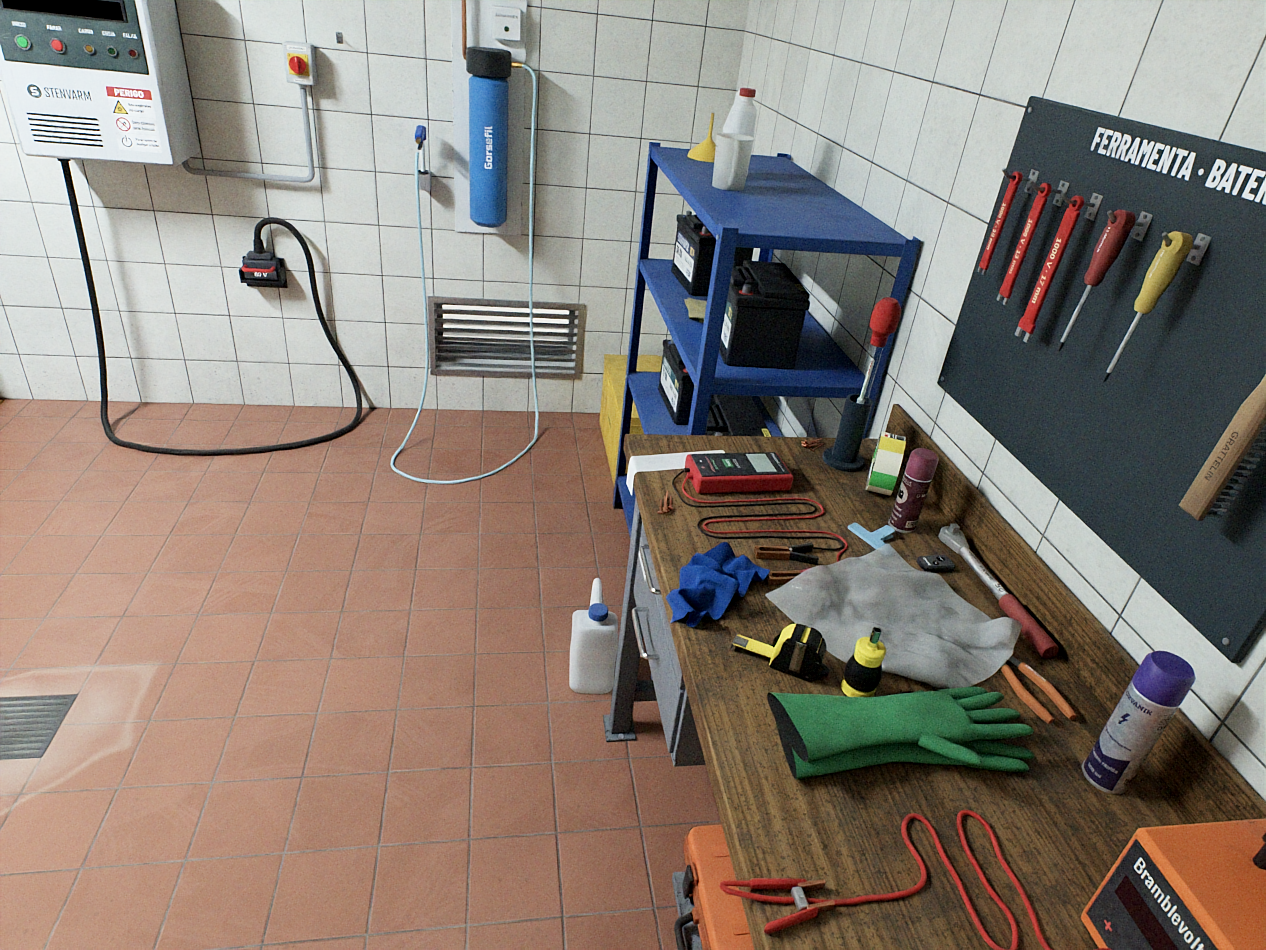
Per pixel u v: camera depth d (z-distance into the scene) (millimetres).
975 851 968
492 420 3593
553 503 3083
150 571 2526
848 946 854
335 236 3174
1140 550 1140
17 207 2956
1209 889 764
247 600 2461
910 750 1062
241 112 2904
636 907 1774
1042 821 1015
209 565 2579
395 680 2253
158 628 2326
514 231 3256
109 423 3167
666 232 3364
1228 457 941
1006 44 1472
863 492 1658
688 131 3168
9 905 1645
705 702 1124
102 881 1704
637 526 1813
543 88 3010
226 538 2702
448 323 3601
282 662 2266
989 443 1509
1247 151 986
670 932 1735
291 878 1749
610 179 3218
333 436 3304
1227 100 1029
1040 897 926
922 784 1043
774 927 851
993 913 903
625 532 2971
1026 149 1391
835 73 2208
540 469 3283
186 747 2000
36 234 3012
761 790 1009
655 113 3115
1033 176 1369
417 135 2840
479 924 1707
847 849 951
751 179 2167
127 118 2629
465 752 2073
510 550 2807
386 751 2050
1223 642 1007
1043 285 1284
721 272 1706
